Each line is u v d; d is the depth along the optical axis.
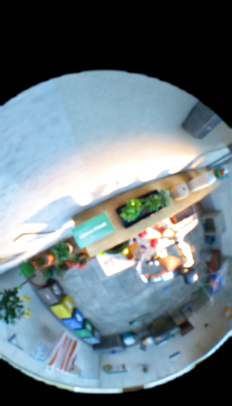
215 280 0.976
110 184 0.261
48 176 0.118
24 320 0.809
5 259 0.381
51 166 0.103
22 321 0.760
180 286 1.808
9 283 1.009
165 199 0.285
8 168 0.059
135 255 0.878
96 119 0.058
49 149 0.075
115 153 0.133
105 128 0.075
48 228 0.375
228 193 0.780
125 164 0.181
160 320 1.747
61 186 0.163
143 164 0.206
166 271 0.707
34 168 0.088
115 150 0.125
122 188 0.339
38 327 0.936
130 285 1.818
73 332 1.536
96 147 0.105
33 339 0.635
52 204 0.210
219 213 1.143
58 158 0.096
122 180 0.266
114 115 0.056
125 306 1.837
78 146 0.091
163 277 0.685
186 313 1.633
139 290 1.820
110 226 0.230
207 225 1.749
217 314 0.693
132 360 0.926
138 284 1.815
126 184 0.313
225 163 0.419
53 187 0.152
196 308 1.520
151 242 0.873
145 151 0.148
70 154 0.099
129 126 0.077
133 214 0.277
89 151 0.109
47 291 1.414
